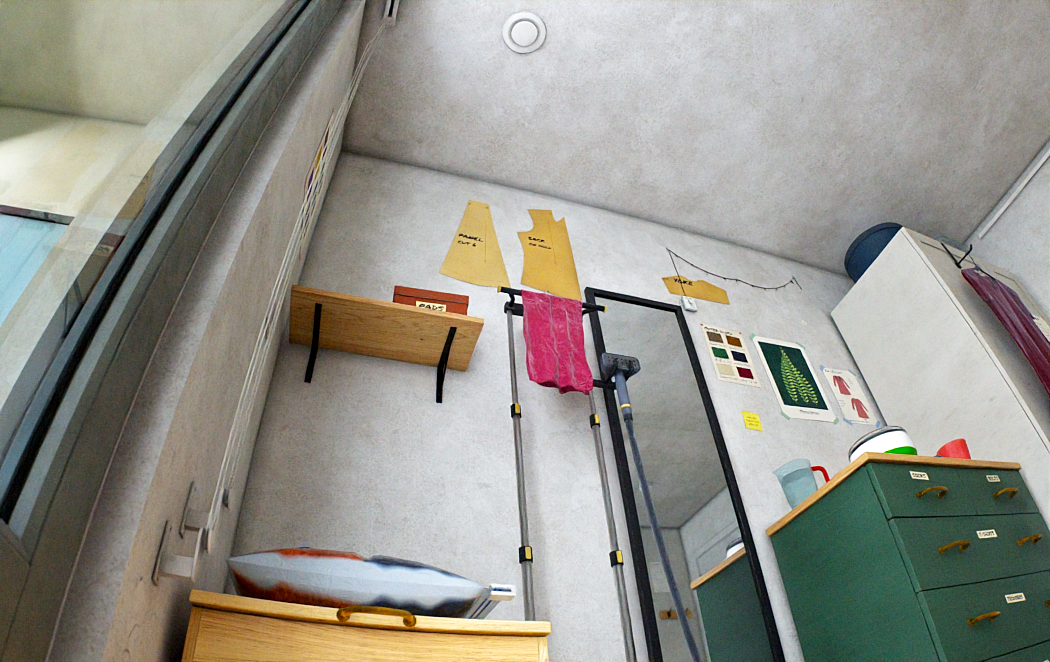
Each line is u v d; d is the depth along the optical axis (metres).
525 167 2.534
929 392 2.089
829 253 2.985
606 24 2.085
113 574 0.532
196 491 0.825
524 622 0.875
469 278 2.099
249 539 1.253
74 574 0.515
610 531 1.457
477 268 2.149
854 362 2.541
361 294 1.891
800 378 2.316
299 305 1.564
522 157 2.497
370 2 1.968
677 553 1.565
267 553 0.874
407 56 2.134
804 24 2.081
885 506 1.303
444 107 2.304
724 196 2.693
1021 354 1.948
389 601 0.885
